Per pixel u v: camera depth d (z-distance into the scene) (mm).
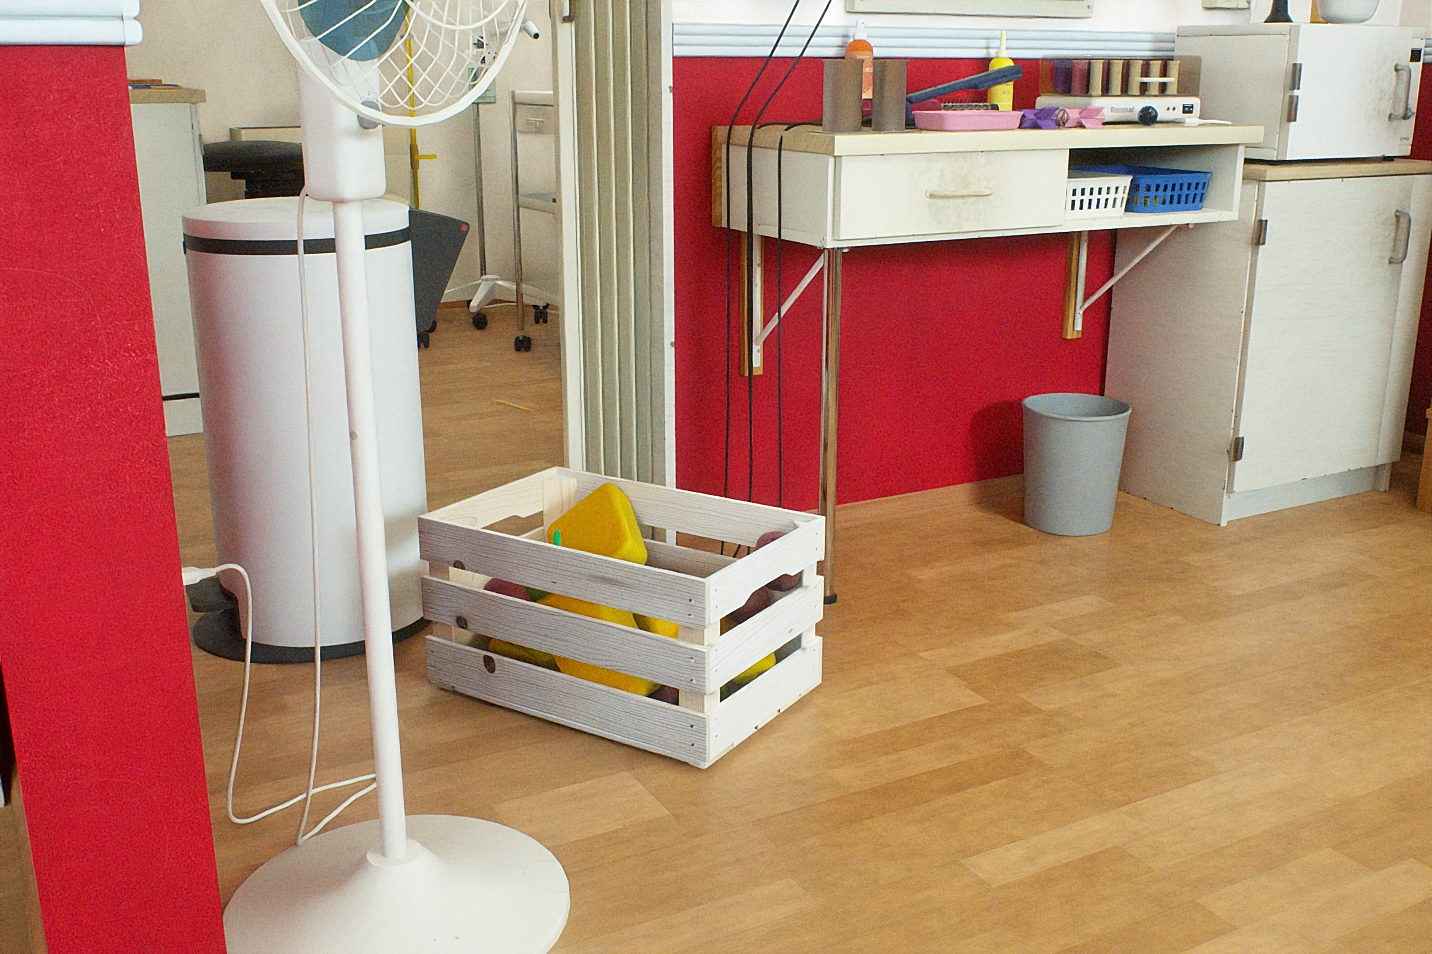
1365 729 1988
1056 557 2689
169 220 3433
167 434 3557
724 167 2509
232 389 2122
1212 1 2968
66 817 1137
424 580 2067
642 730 1906
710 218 2555
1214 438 2852
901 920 1545
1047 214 2430
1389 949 1489
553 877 1595
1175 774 1863
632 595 1858
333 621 2219
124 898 1177
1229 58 2761
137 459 1095
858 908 1567
